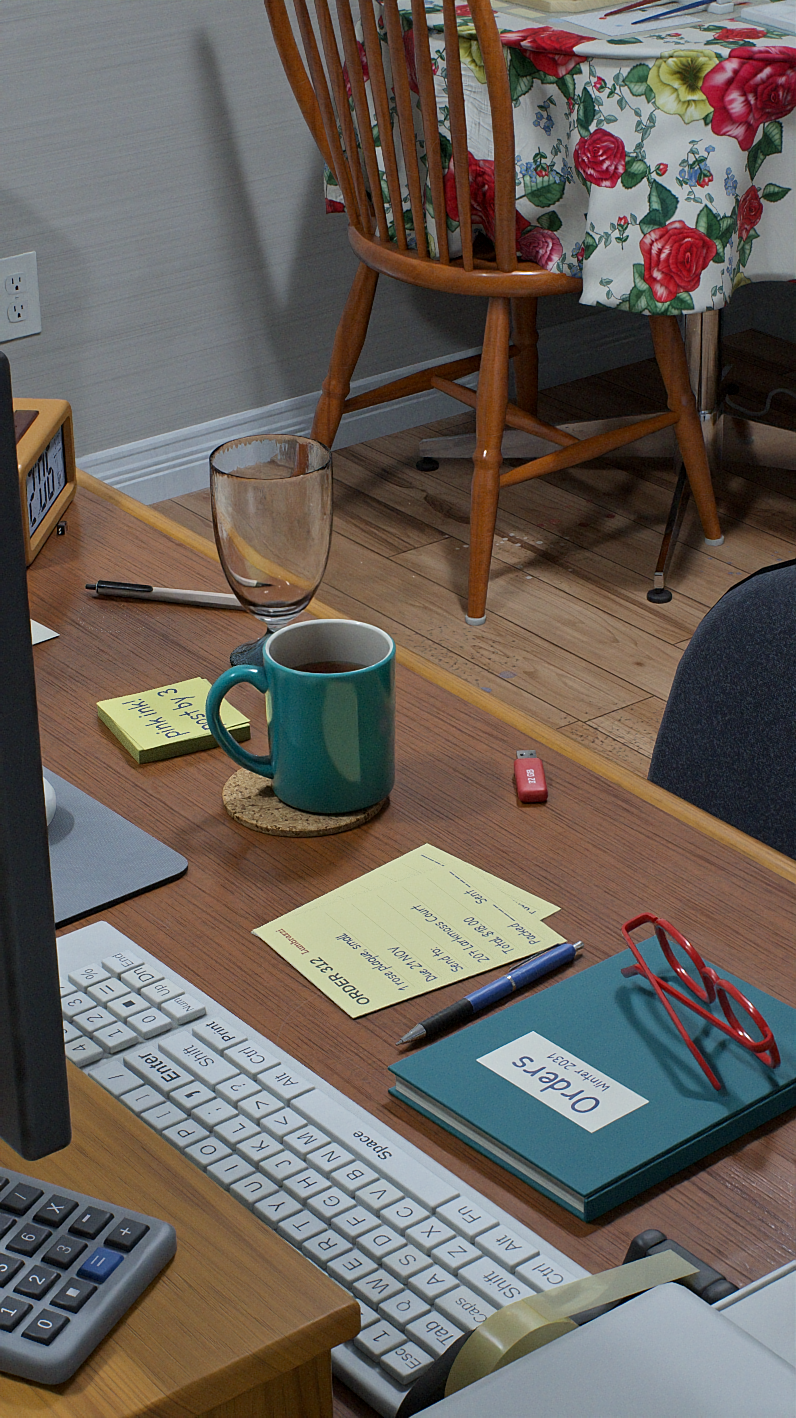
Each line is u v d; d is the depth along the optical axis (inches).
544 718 135.48
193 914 63.11
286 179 158.75
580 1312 48.43
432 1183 52.93
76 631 76.57
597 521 156.95
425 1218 52.06
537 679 139.28
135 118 151.20
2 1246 45.50
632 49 133.02
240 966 61.12
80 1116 49.78
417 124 144.60
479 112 138.29
